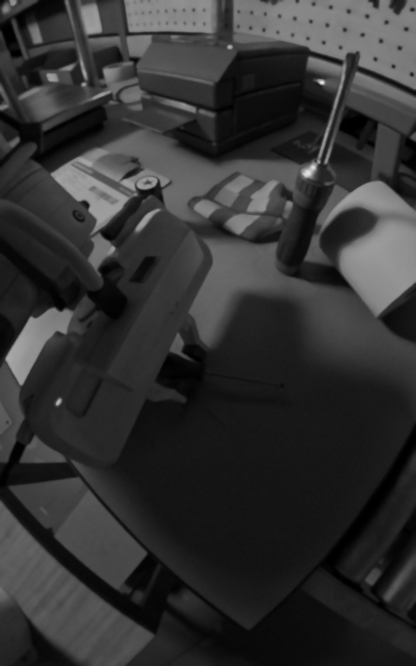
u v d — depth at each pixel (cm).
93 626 22.6
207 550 18.6
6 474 12.7
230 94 31.3
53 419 13.4
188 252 14.4
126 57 66.8
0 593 22.5
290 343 26.5
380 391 24.2
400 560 18.7
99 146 44.2
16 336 11.3
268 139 44.0
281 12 33.7
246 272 30.2
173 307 14.2
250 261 30.9
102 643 21.4
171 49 30.1
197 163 39.9
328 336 26.8
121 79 65.8
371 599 18.7
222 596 16.7
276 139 44.1
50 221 11.3
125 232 18.8
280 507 20.1
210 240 32.3
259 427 23.2
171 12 45.7
